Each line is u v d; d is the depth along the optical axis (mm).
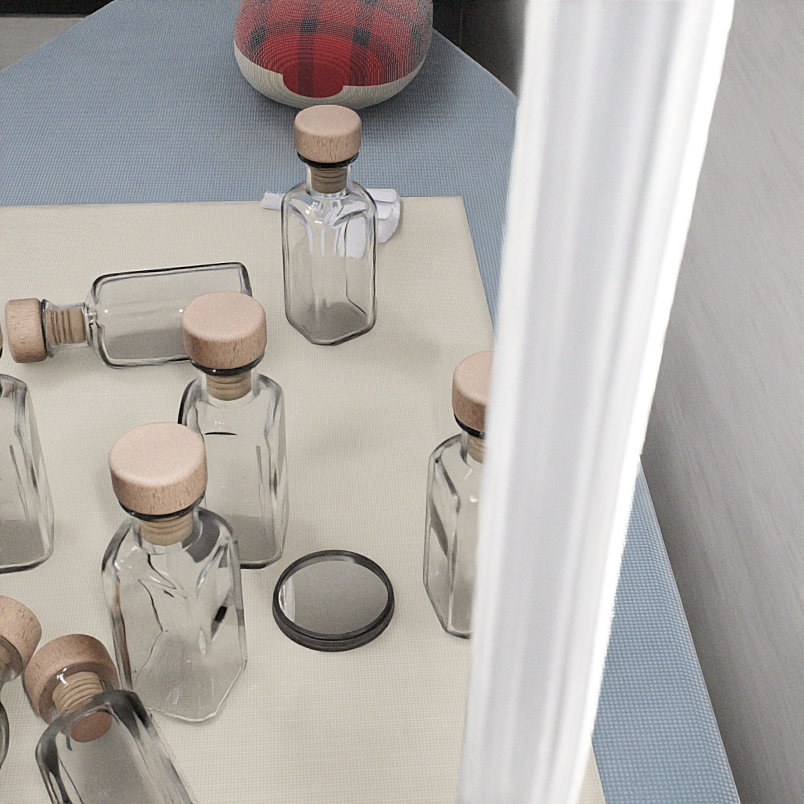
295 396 639
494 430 106
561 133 85
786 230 592
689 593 763
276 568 548
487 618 118
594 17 79
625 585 546
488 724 126
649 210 88
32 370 651
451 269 732
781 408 601
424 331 685
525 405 100
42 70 924
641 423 105
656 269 92
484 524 113
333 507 578
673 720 492
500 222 775
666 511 813
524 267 93
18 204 779
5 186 795
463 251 747
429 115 883
